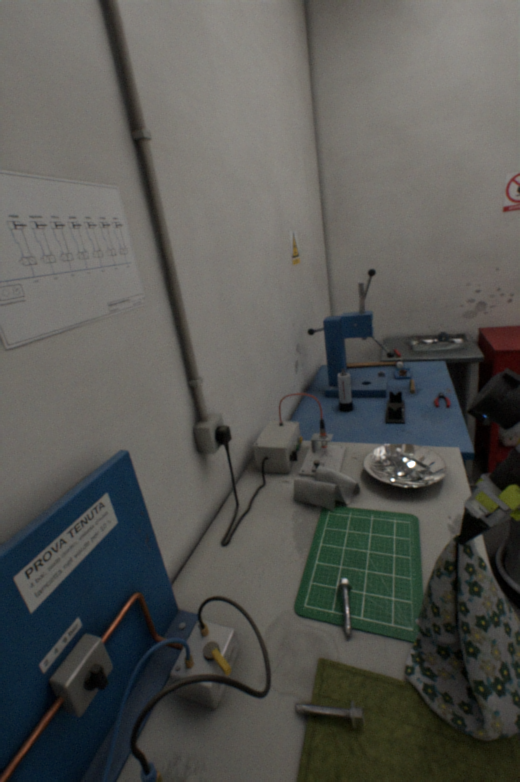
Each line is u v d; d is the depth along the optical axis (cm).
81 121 57.2
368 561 73.2
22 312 47.6
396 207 217.1
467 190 202.3
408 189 211.7
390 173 211.8
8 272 46.0
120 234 64.6
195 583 75.1
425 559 71.9
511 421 45.6
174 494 78.9
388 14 187.4
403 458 100.1
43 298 50.5
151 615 61.7
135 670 49.8
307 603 66.7
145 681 58.1
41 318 50.2
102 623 51.7
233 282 108.2
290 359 161.4
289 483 101.9
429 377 175.2
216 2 100.9
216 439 87.4
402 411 145.9
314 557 76.3
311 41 202.2
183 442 82.5
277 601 68.4
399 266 228.2
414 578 68.1
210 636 58.9
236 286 110.1
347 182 221.2
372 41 193.3
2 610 39.0
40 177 50.3
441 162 201.7
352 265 237.7
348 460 107.8
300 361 177.0
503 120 186.9
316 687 53.8
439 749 45.6
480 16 176.4
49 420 51.2
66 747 46.1
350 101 205.9
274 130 146.2
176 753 49.6
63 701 44.1
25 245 48.2
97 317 59.5
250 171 121.9
